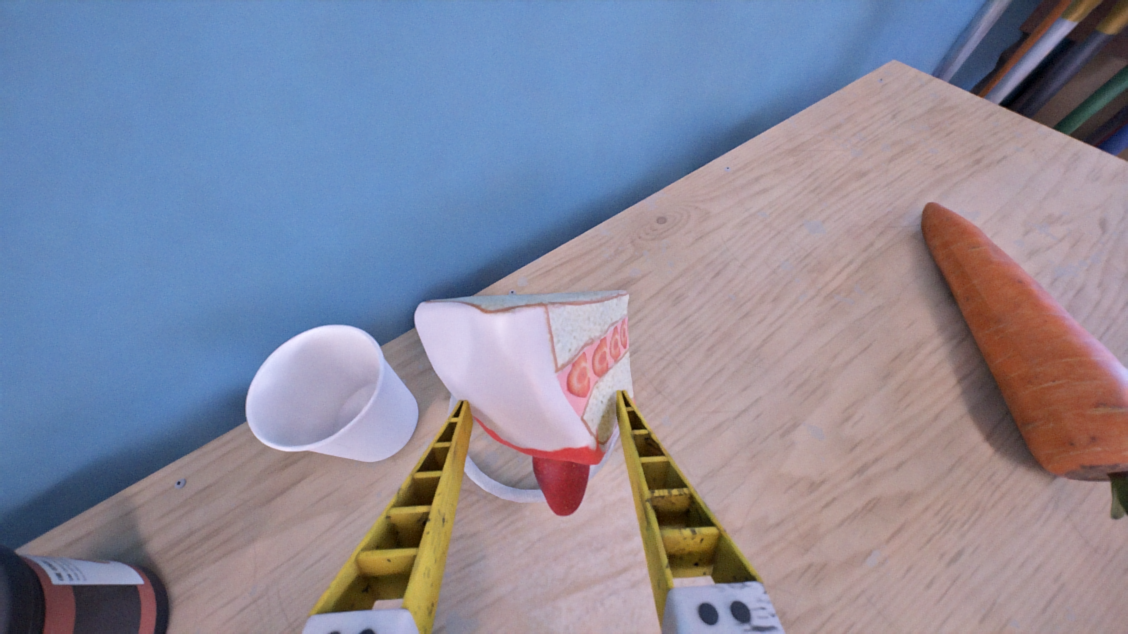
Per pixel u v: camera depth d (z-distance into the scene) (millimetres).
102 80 170
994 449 273
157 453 330
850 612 230
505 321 118
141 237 218
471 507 264
